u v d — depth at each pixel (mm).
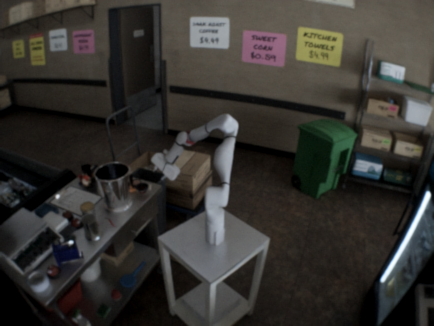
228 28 3522
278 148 4067
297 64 3414
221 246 1475
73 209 1639
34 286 1063
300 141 3156
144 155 3149
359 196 3249
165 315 1924
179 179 2624
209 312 1407
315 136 2933
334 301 1994
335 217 2922
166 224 2828
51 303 1068
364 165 3284
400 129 3214
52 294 1091
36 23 4694
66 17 4362
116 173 1712
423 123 2729
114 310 1703
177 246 1467
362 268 2271
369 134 3069
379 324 1408
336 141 2788
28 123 5246
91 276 1866
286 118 3815
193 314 1782
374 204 3099
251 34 3451
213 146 4338
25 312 1614
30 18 4167
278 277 2257
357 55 3047
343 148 2936
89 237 1417
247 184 3473
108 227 1530
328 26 3026
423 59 2668
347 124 3506
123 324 1819
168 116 4534
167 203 2802
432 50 2548
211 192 1343
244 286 2184
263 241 1507
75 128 4937
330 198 3224
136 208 1689
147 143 4398
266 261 2419
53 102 5489
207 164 2870
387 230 2688
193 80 4078
